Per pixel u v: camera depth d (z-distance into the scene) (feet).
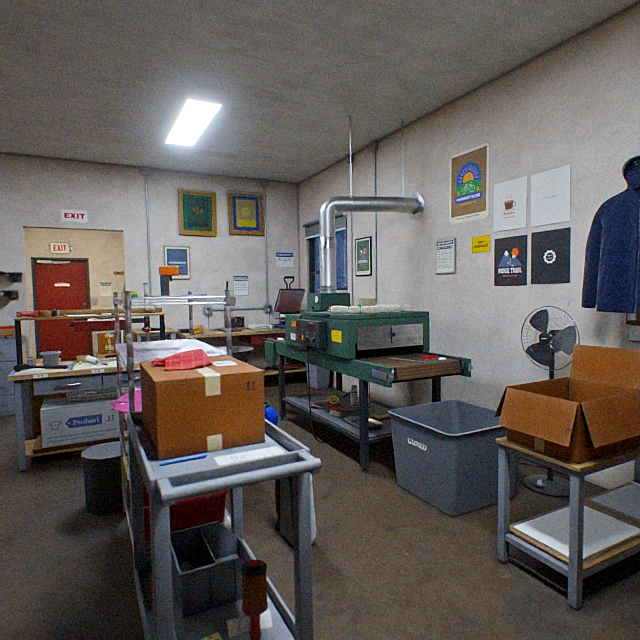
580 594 6.090
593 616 5.960
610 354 7.126
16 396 11.037
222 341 21.498
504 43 10.151
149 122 14.467
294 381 21.974
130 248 19.463
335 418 12.678
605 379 7.145
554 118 10.428
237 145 16.863
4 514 9.021
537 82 10.772
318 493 9.729
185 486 3.695
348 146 17.191
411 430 9.397
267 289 22.340
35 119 14.069
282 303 21.503
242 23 9.236
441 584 6.658
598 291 8.750
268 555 7.465
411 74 11.538
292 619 5.076
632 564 7.062
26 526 8.536
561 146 10.307
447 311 13.799
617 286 8.486
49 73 11.178
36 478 10.778
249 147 17.117
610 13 9.102
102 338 29.553
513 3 8.732
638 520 7.302
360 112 13.938
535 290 11.066
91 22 9.118
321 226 14.181
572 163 10.094
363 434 10.728
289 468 4.081
